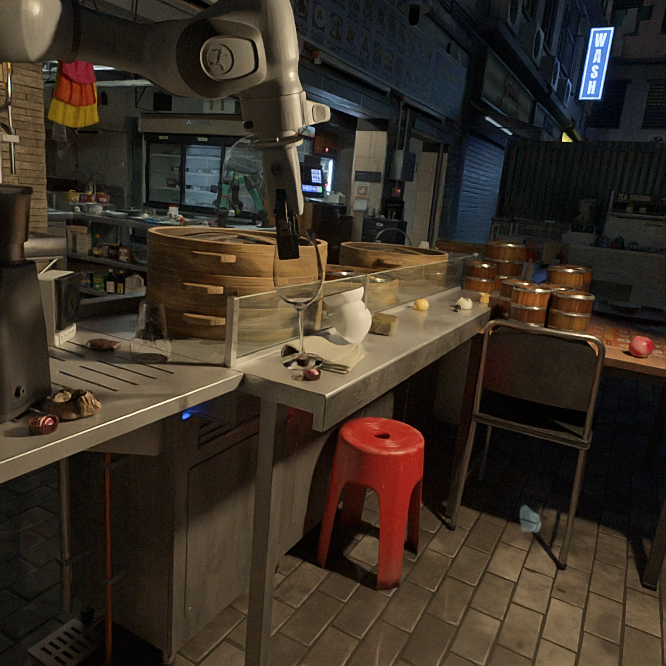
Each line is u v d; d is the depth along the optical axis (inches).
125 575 53.62
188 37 25.82
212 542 54.32
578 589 72.20
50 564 68.02
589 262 261.72
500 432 121.14
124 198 324.90
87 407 30.98
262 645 47.07
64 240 88.28
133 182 325.42
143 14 111.74
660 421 109.28
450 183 302.17
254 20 27.23
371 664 57.70
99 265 295.40
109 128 304.77
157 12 114.56
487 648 61.12
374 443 68.40
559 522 87.60
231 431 53.46
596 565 77.63
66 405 30.62
